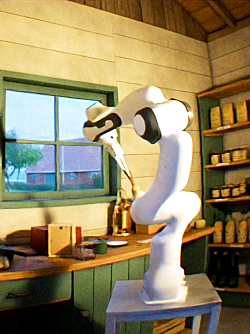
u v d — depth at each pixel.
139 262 1.562
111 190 2.307
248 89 2.723
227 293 2.120
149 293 0.962
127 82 2.579
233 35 2.999
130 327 1.418
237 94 2.874
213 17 3.145
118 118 1.282
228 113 2.657
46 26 2.356
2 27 2.190
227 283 2.243
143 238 1.855
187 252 1.968
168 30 3.007
